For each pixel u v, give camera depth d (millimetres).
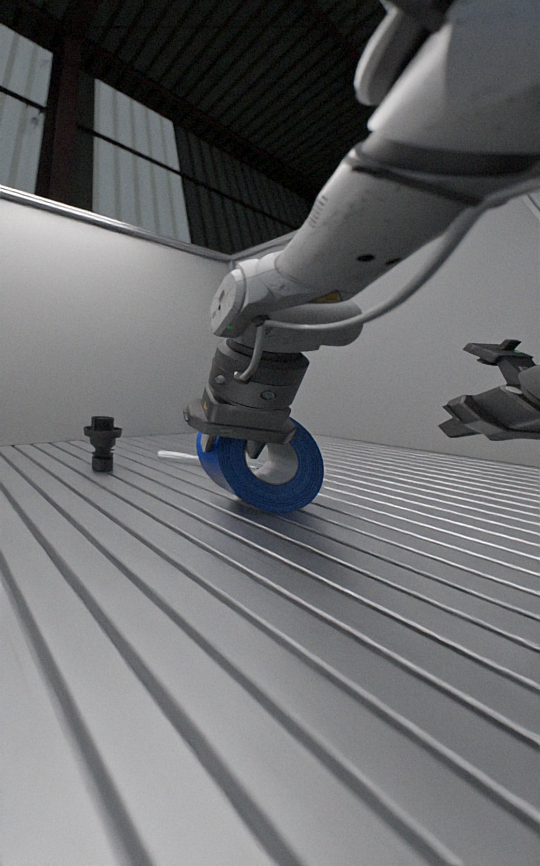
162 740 131
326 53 3030
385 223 157
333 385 961
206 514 357
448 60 115
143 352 979
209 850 100
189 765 122
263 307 247
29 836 102
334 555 278
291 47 2962
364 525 340
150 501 391
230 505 385
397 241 164
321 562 266
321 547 291
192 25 2736
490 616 208
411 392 808
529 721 142
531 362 341
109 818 113
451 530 333
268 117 3612
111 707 143
